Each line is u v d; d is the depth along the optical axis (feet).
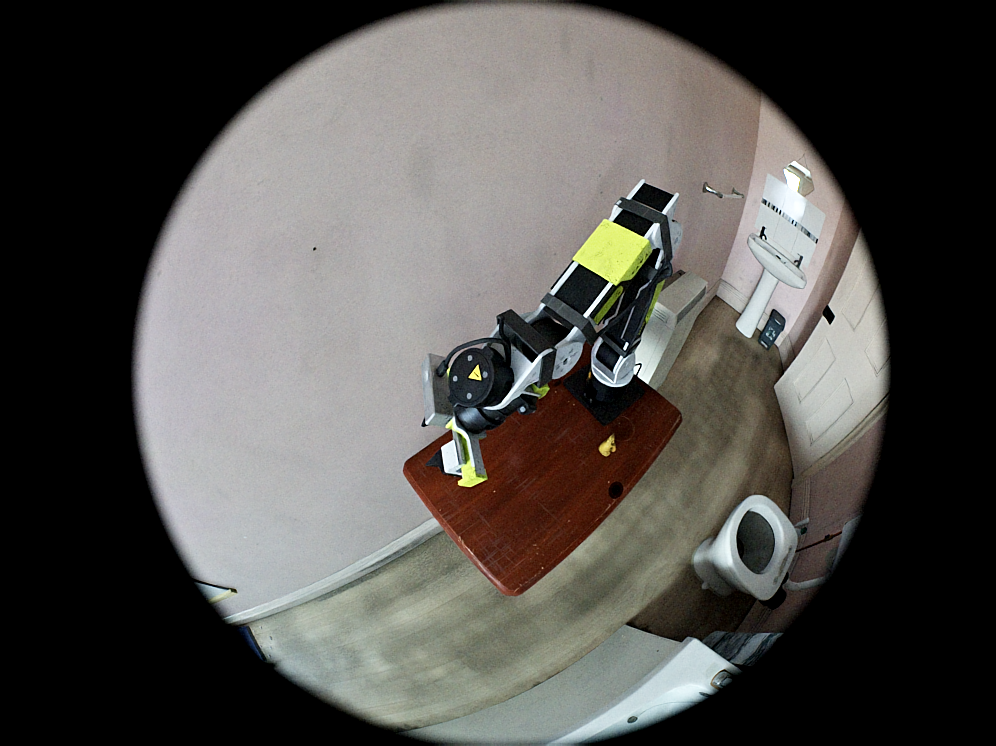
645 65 0.797
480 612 2.822
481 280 1.457
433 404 1.011
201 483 0.737
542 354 0.986
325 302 0.959
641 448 1.845
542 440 1.917
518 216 1.317
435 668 2.115
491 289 1.546
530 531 1.535
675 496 3.752
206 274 0.474
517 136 0.967
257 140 0.330
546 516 1.592
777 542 1.897
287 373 0.993
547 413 2.047
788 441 3.965
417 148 0.778
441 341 1.552
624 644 1.967
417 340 1.433
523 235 1.426
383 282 1.097
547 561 1.411
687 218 2.636
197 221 0.328
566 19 0.422
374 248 0.969
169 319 0.386
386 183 0.812
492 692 1.861
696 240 3.294
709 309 6.697
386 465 1.913
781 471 3.611
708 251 4.108
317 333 1.011
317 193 0.657
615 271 1.002
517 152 1.036
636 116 1.173
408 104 0.606
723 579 2.177
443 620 2.703
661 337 3.136
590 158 1.287
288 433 1.153
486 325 1.710
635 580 2.991
